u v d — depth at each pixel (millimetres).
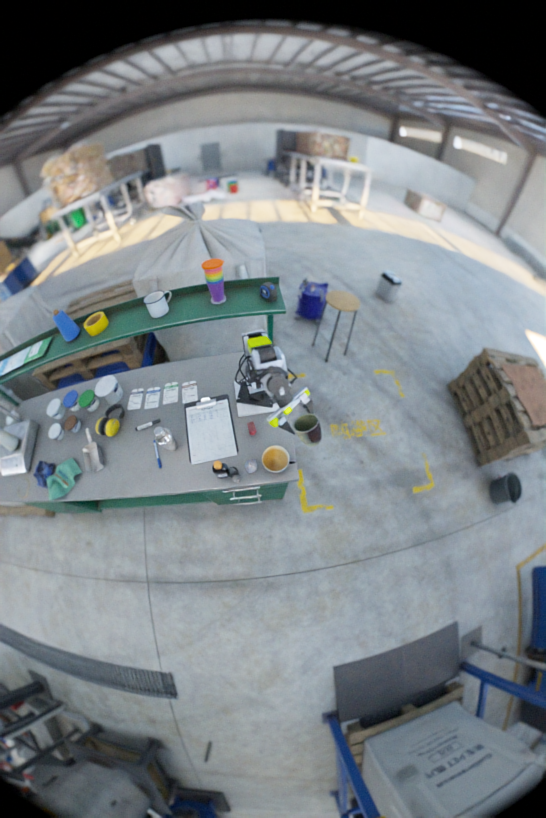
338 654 1396
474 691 1081
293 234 3604
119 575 1574
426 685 1185
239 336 1777
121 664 1277
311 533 1749
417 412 2150
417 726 865
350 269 3104
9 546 1531
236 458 1061
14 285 3079
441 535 1721
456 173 6497
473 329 2771
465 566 1607
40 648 1191
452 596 1517
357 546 1710
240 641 1439
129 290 1799
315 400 2164
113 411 1144
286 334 2470
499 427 1638
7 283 2818
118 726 979
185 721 1112
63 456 1045
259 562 1667
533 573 1404
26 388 1658
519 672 1035
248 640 1444
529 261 5987
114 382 1086
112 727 958
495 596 1465
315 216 4174
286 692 1274
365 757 794
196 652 1387
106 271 3274
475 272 3800
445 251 4066
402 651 1366
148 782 493
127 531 1710
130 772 518
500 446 1649
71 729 808
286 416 1139
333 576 1630
